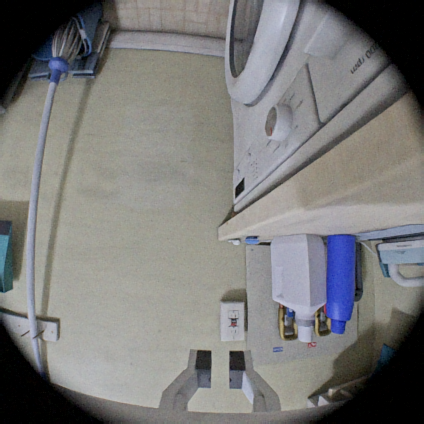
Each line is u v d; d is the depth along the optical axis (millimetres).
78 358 559
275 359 626
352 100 170
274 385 620
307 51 183
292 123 275
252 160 438
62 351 555
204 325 635
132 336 598
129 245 654
